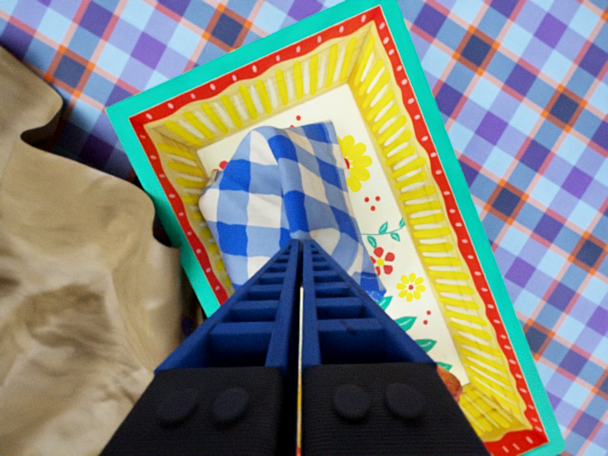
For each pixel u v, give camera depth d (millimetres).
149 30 197
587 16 207
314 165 155
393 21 151
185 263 158
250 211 159
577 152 215
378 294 206
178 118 166
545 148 214
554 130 213
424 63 206
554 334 227
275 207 160
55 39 195
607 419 235
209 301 160
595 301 226
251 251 163
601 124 214
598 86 211
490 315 175
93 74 198
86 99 200
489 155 213
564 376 231
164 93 150
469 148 212
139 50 198
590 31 208
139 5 195
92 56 197
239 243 162
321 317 52
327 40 158
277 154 136
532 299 224
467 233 163
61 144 202
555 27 207
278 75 167
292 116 203
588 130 214
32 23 194
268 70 160
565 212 219
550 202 218
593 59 210
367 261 172
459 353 221
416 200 190
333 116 204
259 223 159
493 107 210
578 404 233
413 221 202
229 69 150
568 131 213
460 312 199
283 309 50
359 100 199
